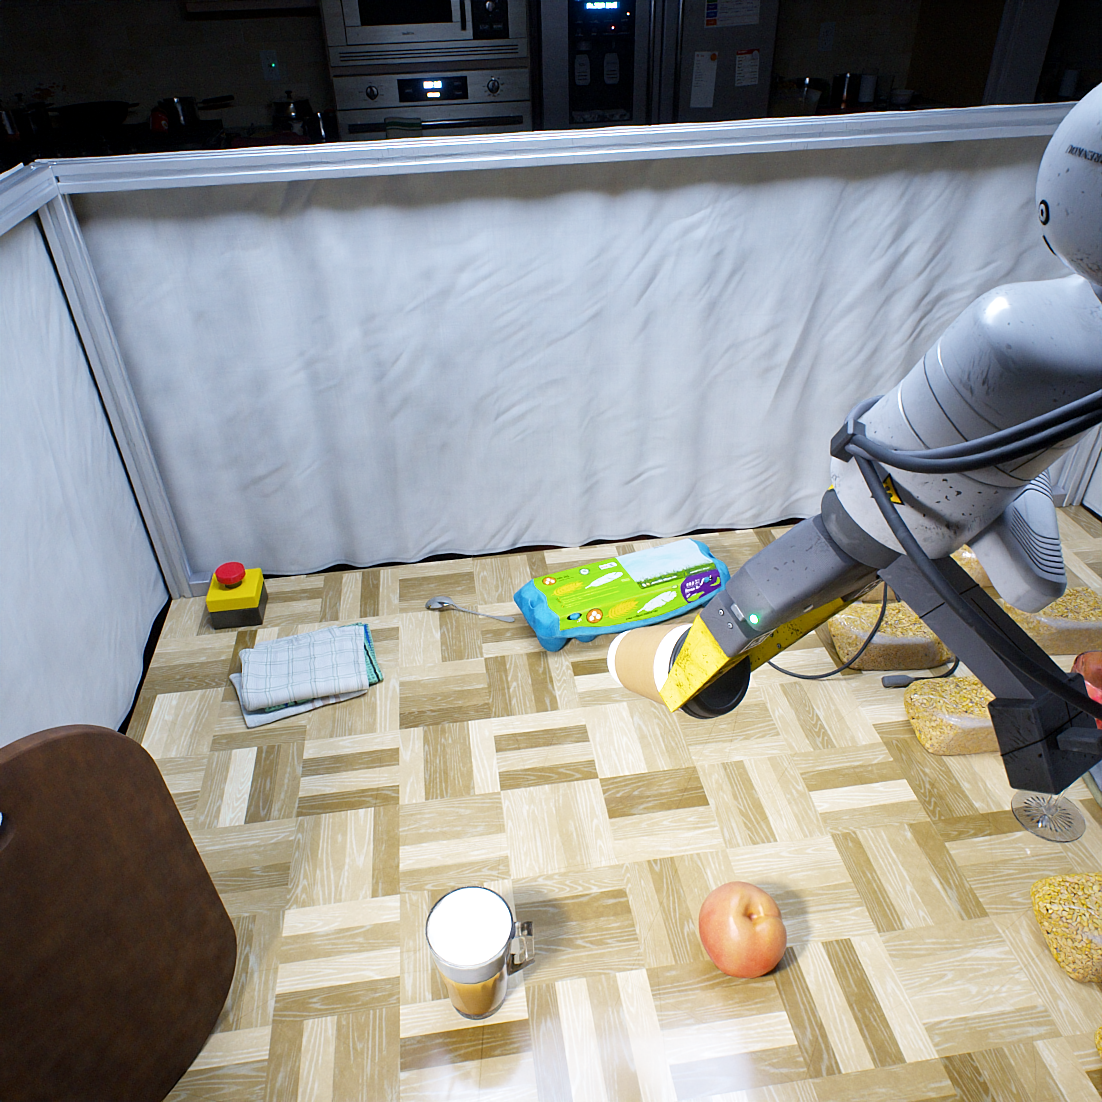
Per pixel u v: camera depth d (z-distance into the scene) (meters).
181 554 1.278
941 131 1.067
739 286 1.189
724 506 1.392
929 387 0.357
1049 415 0.315
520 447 1.285
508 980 0.805
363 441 1.238
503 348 1.190
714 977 0.802
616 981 0.802
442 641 1.204
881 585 1.229
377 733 1.065
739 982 0.797
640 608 1.168
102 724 1.044
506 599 1.277
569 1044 0.757
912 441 0.367
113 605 1.098
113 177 0.976
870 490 0.370
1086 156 0.271
